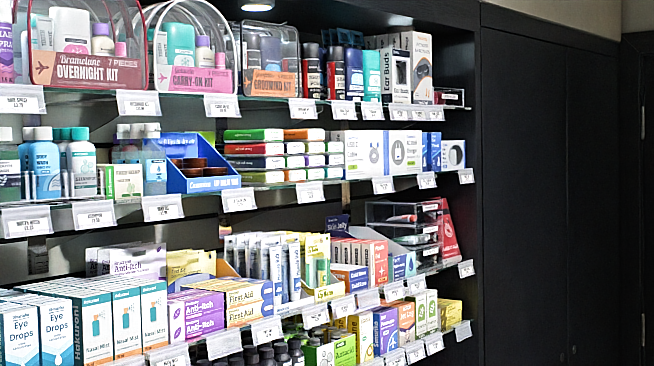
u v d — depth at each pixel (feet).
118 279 4.008
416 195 6.839
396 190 6.452
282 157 4.644
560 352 8.096
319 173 4.933
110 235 4.789
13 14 3.365
